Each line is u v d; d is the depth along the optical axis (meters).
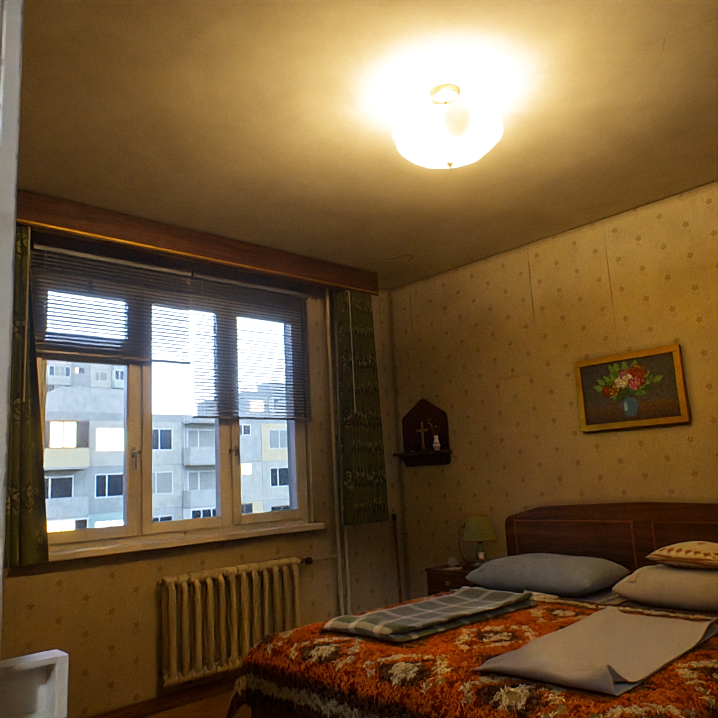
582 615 2.923
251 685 2.808
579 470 3.978
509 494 4.324
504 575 3.604
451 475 4.687
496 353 4.485
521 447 4.285
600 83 2.559
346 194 3.440
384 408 5.044
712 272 3.511
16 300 3.131
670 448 3.600
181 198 3.380
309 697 2.530
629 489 3.747
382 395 5.052
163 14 2.056
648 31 2.265
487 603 3.128
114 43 2.178
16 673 0.353
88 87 2.408
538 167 3.250
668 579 3.009
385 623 2.665
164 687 3.475
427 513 4.821
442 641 2.608
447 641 2.621
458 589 3.730
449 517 4.671
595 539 3.813
